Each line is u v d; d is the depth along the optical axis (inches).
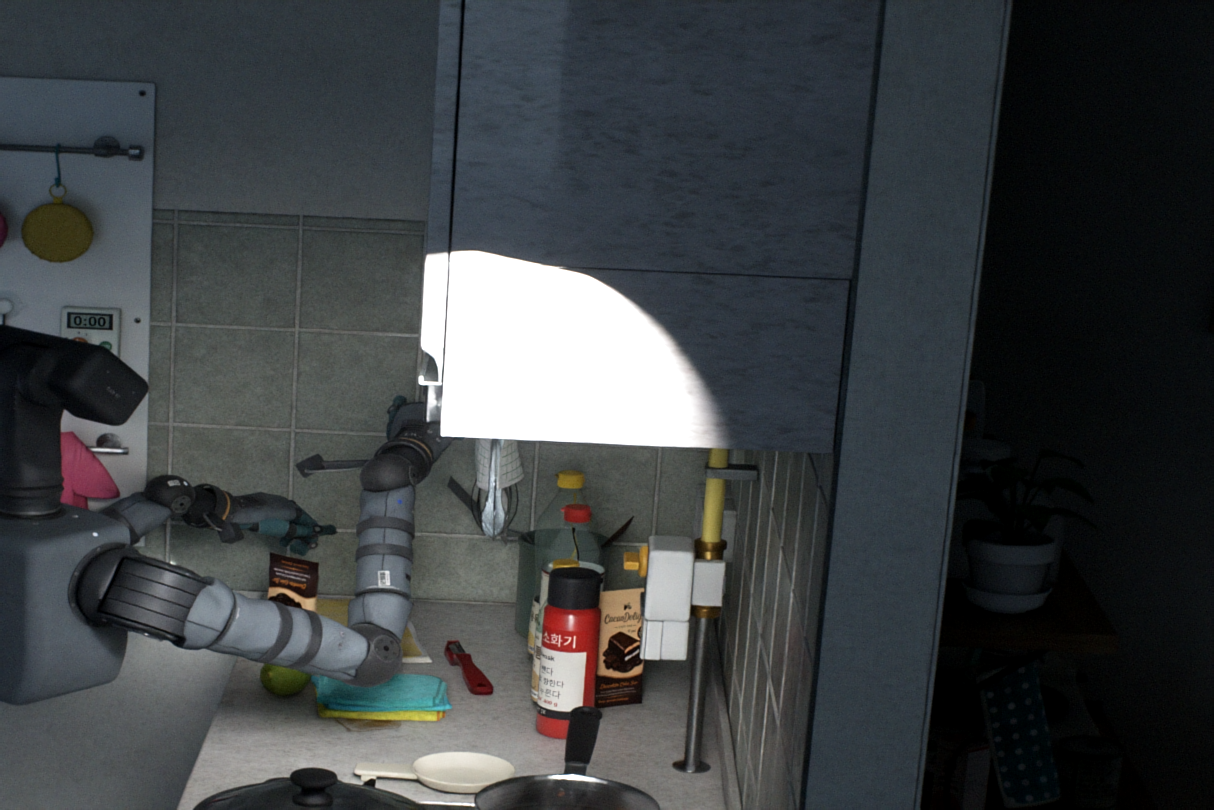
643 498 158.98
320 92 152.74
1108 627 110.82
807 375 96.26
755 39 92.89
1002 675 112.07
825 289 95.33
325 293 156.11
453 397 96.98
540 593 145.56
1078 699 146.81
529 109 93.88
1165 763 162.58
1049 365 155.75
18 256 155.78
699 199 94.57
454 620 157.65
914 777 100.47
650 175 94.39
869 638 98.96
